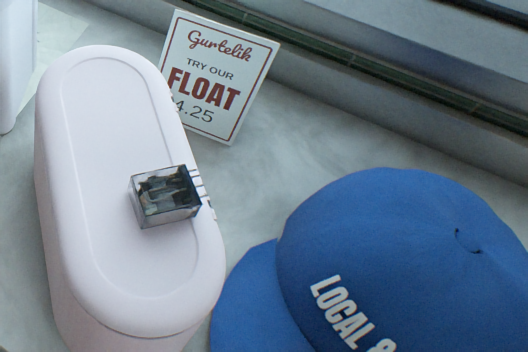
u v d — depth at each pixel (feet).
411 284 1.116
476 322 1.078
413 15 1.625
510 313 1.081
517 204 1.579
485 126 1.554
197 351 1.337
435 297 1.096
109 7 2.041
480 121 1.565
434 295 1.097
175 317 0.982
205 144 1.702
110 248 1.059
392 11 1.636
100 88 1.300
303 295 1.289
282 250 1.422
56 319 1.335
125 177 1.154
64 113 1.253
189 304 0.993
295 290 1.318
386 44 1.612
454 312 1.085
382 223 1.202
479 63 1.511
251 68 1.502
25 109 1.783
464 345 1.083
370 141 1.710
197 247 1.058
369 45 1.646
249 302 1.365
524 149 1.518
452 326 1.084
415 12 1.633
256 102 1.802
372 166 1.655
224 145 1.700
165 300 0.995
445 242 1.144
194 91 1.634
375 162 1.664
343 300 1.193
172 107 1.271
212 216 1.110
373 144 1.703
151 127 1.232
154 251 1.055
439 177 1.343
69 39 1.973
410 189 1.259
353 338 1.174
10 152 1.682
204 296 1.005
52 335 1.358
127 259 1.045
